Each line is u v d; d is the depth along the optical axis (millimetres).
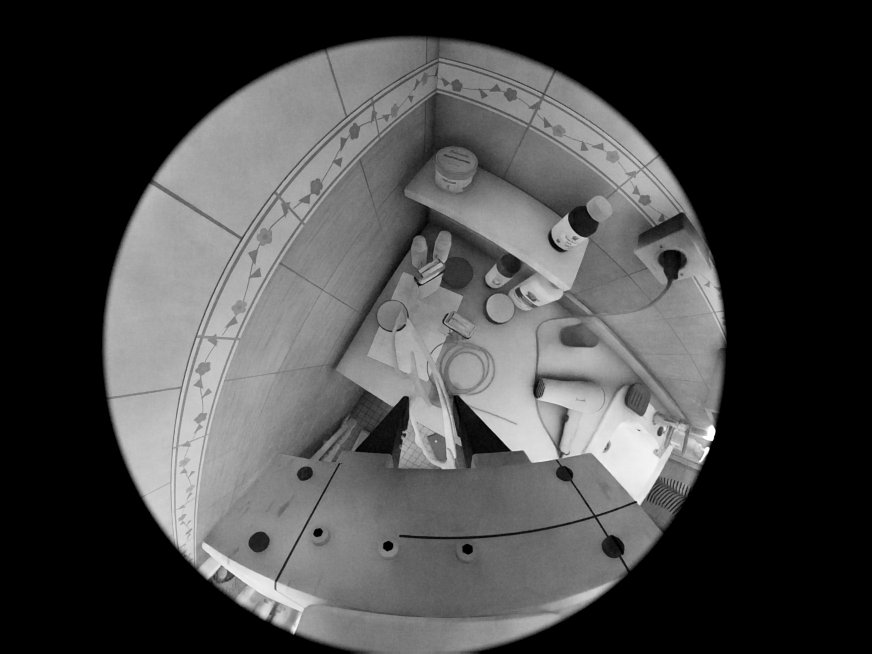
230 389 186
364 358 478
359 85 98
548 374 464
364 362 478
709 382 227
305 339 298
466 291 472
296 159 113
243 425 238
